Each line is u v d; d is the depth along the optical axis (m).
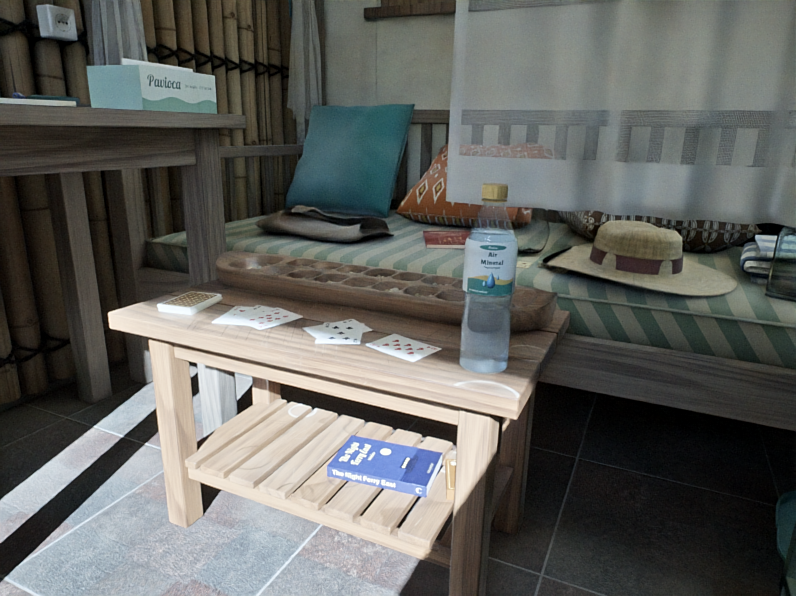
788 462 1.303
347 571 0.956
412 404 0.780
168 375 0.961
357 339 0.822
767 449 1.355
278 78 2.210
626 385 1.057
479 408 0.679
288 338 0.829
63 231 1.384
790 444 1.380
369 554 0.995
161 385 0.976
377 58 2.162
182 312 0.928
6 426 1.392
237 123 1.173
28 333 1.453
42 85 1.414
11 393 1.435
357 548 1.009
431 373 0.718
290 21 2.226
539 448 1.341
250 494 0.973
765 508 1.139
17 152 0.835
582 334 1.110
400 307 0.920
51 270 1.486
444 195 1.720
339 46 2.215
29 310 1.446
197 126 1.076
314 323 0.895
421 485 0.925
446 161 1.841
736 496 1.176
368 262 1.303
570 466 1.271
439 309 0.888
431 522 0.868
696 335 1.020
